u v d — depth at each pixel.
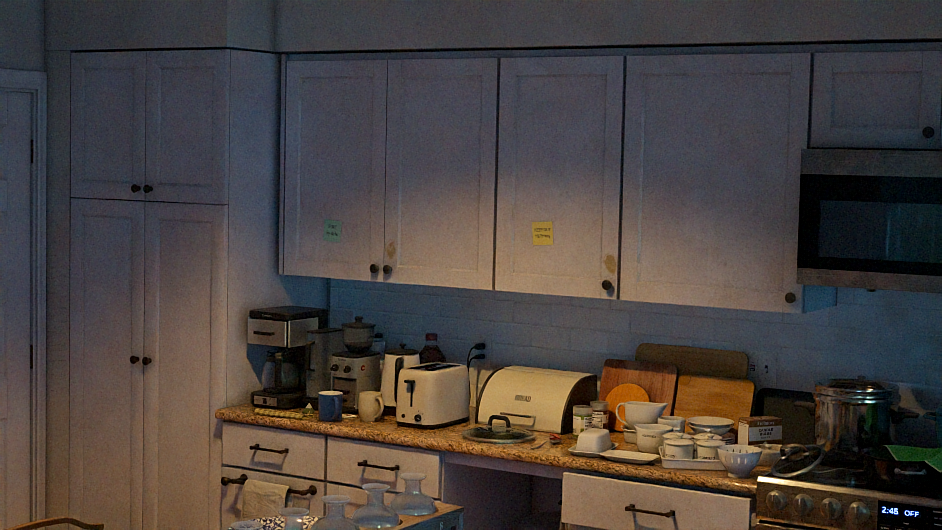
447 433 5.024
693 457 4.681
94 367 5.759
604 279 4.923
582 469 4.633
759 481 4.318
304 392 5.516
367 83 5.379
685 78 4.750
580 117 4.947
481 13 5.091
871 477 4.235
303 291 5.787
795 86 4.560
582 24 4.897
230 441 5.376
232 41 5.362
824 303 4.767
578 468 4.639
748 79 4.643
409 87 5.287
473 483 5.102
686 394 5.054
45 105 5.810
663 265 4.819
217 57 5.365
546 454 4.708
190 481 5.535
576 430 4.977
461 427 5.140
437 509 3.107
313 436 5.183
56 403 5.866
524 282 5.078
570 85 4.961
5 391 5.758
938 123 4.346
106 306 5.712
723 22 4.647
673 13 4.731
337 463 5.135
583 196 4.955
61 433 5.860
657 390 5.104
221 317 5.412
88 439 5.794
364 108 5.391
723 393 4.991
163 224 5.543
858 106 4.470
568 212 4.987
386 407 5.350
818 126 4.529
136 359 5.606
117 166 5.649
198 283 5.470
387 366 5.360
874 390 4.499
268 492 5.198
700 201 4.744
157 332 5.580
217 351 5.429
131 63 5.579
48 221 5.842
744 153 4.661
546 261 5.038
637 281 4.864
